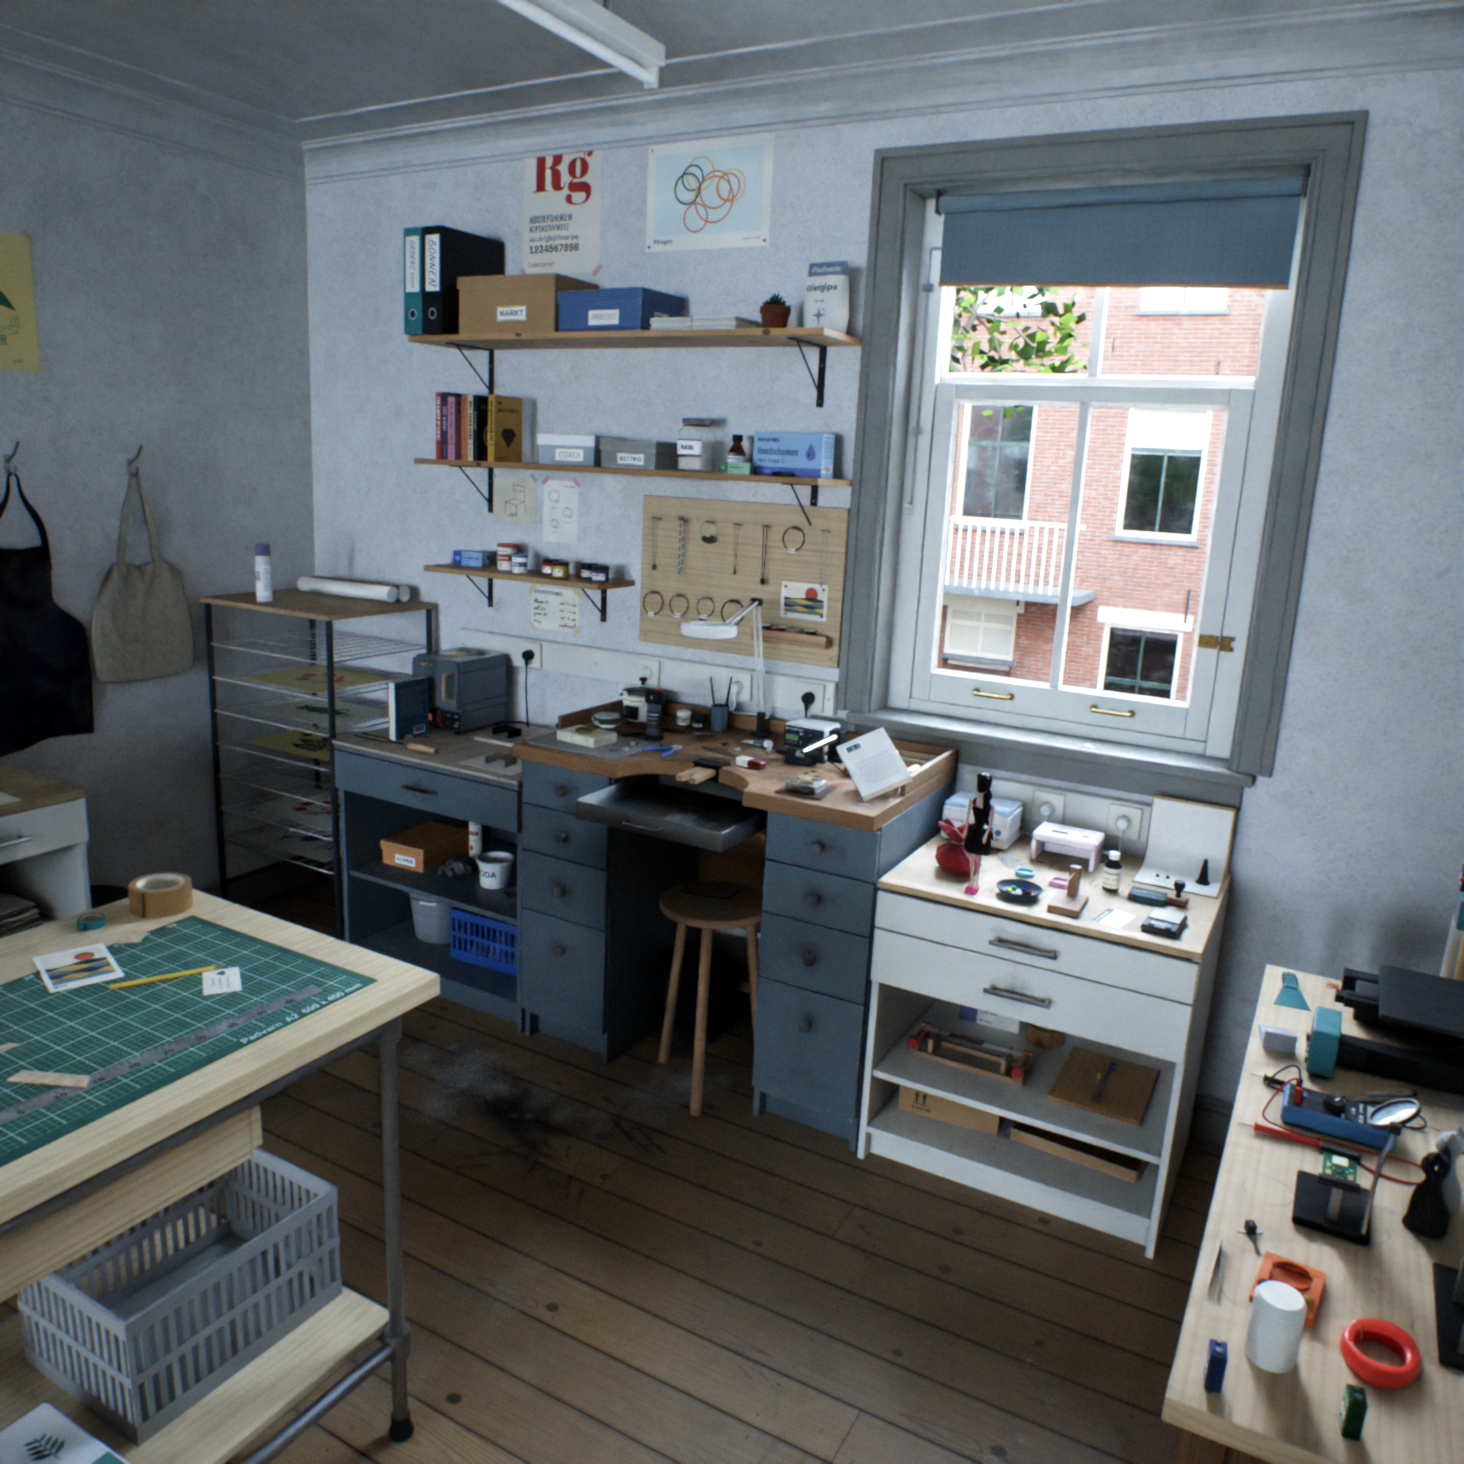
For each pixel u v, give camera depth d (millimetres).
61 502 3410
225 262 3767
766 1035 2930
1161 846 2857
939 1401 2099
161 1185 1478
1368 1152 1569
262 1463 1668
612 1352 2182
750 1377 2136
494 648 3876
